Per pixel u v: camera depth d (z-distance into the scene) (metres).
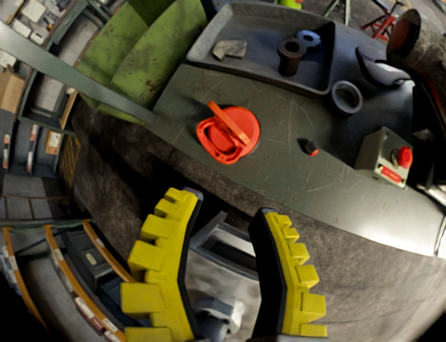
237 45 0.355
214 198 0.809
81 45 1.227
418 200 0.190
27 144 0.817
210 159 0.323
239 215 0.763
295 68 0.298
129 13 0.580
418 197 0.192
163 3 0.509
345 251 0.583
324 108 0.299
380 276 0.444
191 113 0.357
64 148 1.324
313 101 0.307
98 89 0.190
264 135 0.312
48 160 1.213
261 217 0.079
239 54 0.347
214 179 0.833
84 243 0.667
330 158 0.275
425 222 0.162
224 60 0.371
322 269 0.585
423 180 0.165
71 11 0.613
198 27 0.531
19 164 0.660
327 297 0.508
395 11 0.479
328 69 0.278
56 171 1.309
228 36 0.391
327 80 0.268
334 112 0.292
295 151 0.293
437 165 0.133
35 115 0.847
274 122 0.314
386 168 0.178
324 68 0.309
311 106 0.305
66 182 1.177
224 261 0.338
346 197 0.249
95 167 1.066
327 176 0.268
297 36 0.333
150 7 0.553
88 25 1.160
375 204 0.227
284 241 0.063
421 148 0.199
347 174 0.259
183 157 0.899
